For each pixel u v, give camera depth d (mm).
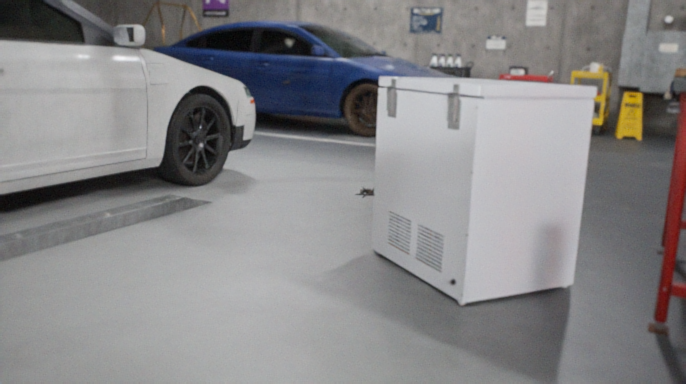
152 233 3163
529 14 9827
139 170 4856
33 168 3167
